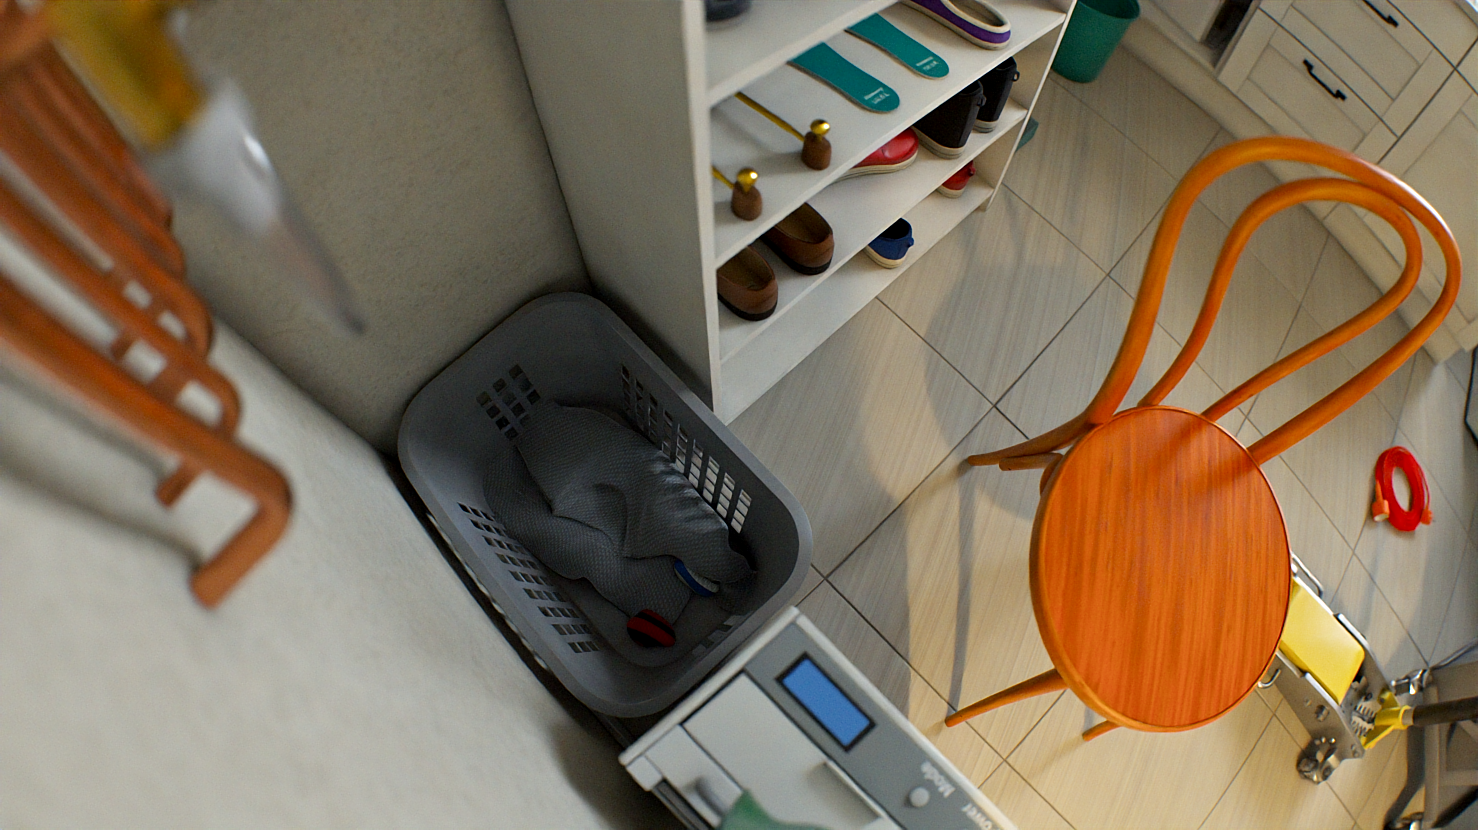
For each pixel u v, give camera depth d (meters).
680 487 1.155
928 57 0.865
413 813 0.326
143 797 0.152
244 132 0.158
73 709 0.147
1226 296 1.370
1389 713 0.814
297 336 0.765
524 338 1.092
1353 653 0.913
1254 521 0.727
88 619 0.185
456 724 0.499
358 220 0.721
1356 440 1.227
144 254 0.263
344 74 0.569
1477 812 0.806
